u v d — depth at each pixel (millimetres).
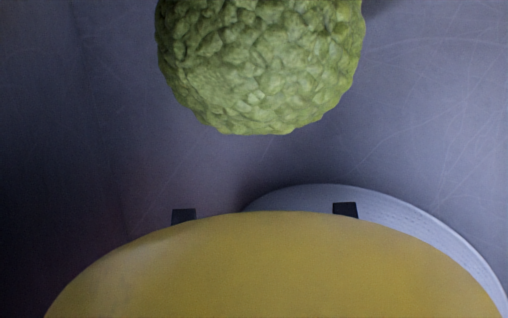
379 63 335
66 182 384
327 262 150
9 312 363
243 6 280
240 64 282
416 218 363
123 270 156
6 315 361
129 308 146
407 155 354
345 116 354
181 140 390
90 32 374
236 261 150
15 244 360
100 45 376
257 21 280
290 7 281
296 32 280
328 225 160
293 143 370
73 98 379
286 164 377
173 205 414
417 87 335
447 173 352
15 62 342
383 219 360
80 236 399
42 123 363
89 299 154
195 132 385
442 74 328
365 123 352
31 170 361
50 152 371
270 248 152
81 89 383
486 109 330
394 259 154
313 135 364
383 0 320
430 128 343
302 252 151
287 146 372
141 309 145
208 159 391
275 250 152
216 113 296
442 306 148
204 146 387
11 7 335
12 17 336
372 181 367
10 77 341
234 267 148
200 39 285
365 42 332
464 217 361
